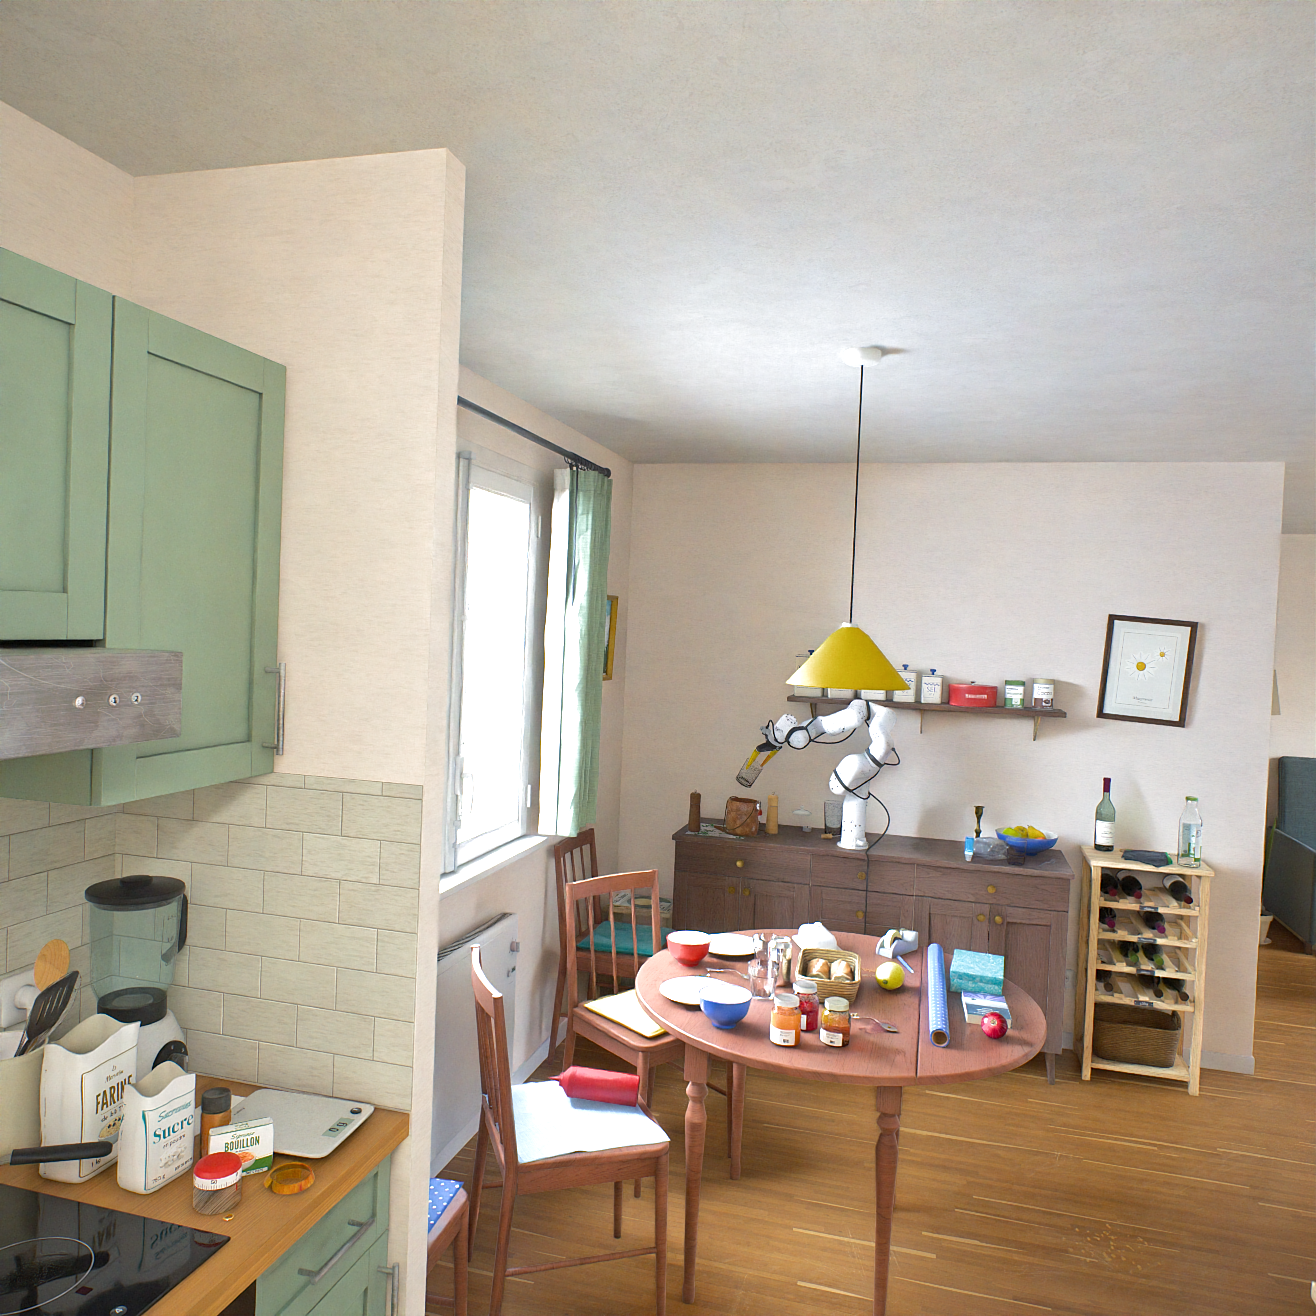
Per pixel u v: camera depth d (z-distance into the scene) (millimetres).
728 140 1598
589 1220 2942
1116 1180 3281
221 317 1781
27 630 1264
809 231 1947
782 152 1631
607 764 4641
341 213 1715
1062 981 3915
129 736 1262
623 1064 3997
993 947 3980
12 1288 1213
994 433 3772
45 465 1287
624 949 3913
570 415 3761
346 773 1727
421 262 1677
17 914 1655
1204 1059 4190
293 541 1748
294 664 1751
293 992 1754
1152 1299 2689
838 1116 3639
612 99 1488
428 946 1730
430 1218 2142
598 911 4298
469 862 3258
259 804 1767
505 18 1299
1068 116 1484
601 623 3880
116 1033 1496
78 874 1771
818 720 4240
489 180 1779
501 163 1711
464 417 3113
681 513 4757
